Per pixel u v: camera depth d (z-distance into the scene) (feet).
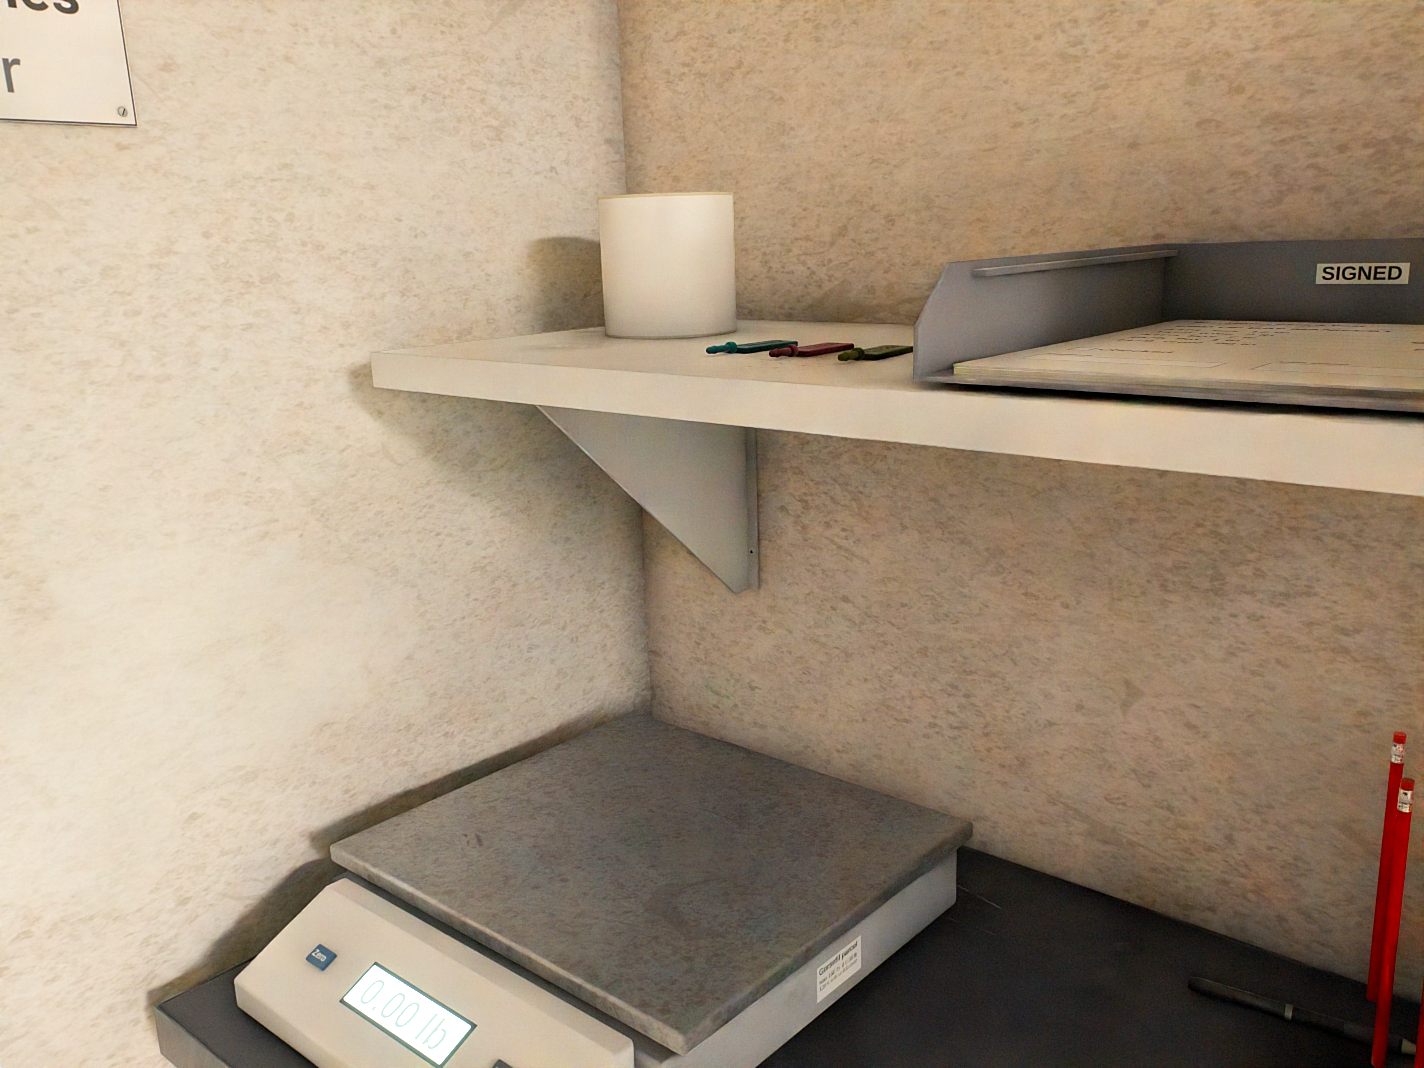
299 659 3.139
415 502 3.340
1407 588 2.553
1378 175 2.435
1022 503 3.094
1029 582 3.127
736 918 2.628
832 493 3.483
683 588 3.961
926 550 3.313
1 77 2.453
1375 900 2.727
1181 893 3.029
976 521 3.192
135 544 2.785
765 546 3.692
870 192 3.200
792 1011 2.574
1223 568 2.794
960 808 3.416
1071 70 2.790
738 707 3.908
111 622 2.769
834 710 3.645
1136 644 2.971
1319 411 1.644
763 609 3.750
